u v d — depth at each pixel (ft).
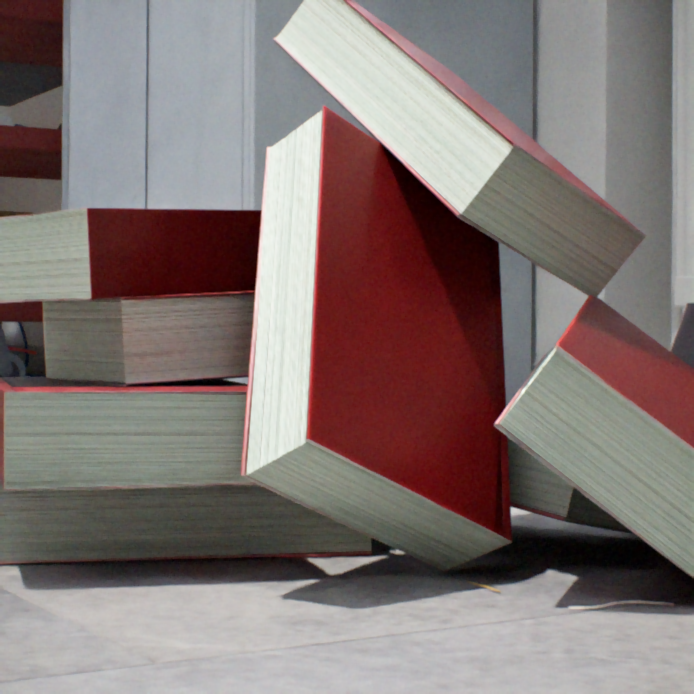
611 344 2.325
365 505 2.208
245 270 2.639
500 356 2.487
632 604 2.097
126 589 2.190
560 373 2.050
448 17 6.603
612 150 6.514
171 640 1.834
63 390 2.247
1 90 11.291
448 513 2.222
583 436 2.056
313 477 2.144
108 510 2.441
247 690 1.585
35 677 1.633
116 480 2.233
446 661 1.731
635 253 6.590
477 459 2.317
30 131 8.371
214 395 2.272
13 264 2.512
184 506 2.470
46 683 1.605
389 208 2.440
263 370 2.230
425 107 2.463
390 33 2.686
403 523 2.251
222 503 2.484
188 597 2.130
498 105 6.754
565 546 2.661
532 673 1.672
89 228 2.374
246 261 2.641
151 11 7.008
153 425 2.248
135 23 7.174
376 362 2.239
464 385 2.377
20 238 2.494
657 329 6.664
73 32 7.907
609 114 6.503
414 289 2.392
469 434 2.330
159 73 6.923
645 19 6.610
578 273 2.583
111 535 2.444
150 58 7.015
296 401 2.127
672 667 1.703
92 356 2.561
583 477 2.062
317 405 2.100
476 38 6.685
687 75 6.155
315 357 2.142
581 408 2.050
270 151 2.511
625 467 2.046
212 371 2.502
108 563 2.431
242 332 2.531
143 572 2.345
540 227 2.459
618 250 2.601
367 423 2.162
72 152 7.910
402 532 2.275
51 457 2.206
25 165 9.188
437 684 1.618
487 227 2.393
